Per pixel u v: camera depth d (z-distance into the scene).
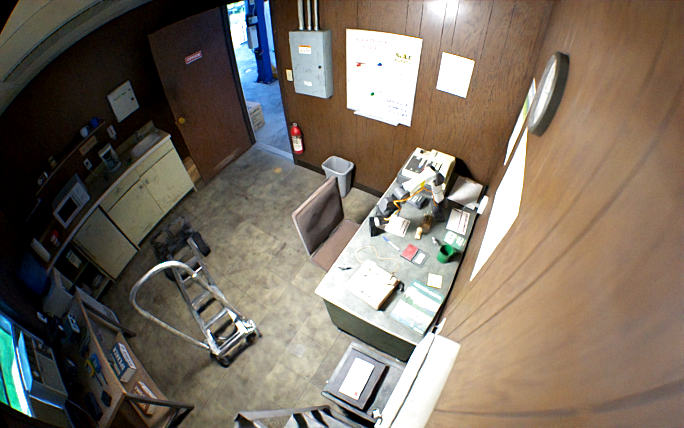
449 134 1.916
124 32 1.213
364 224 1.681
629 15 0.164
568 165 0.369
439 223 1.722
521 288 0.393
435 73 1.610
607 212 0.208
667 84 0.113
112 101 1.461
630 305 0.128
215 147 2.751
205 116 2.409
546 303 0.279
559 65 0.489
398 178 1.887
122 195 1.772
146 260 2.115
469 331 0.601
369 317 1.311
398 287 1.427
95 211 1.476
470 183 1.983
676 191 0.105
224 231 2.447
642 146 0.160
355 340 1.913
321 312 2.035
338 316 1.589
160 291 1.938
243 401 1.501
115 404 0.644
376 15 1.444
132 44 1.396
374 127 2.202
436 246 1.609
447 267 1.520
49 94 0.685
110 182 1.613
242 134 3.063
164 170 2.193
